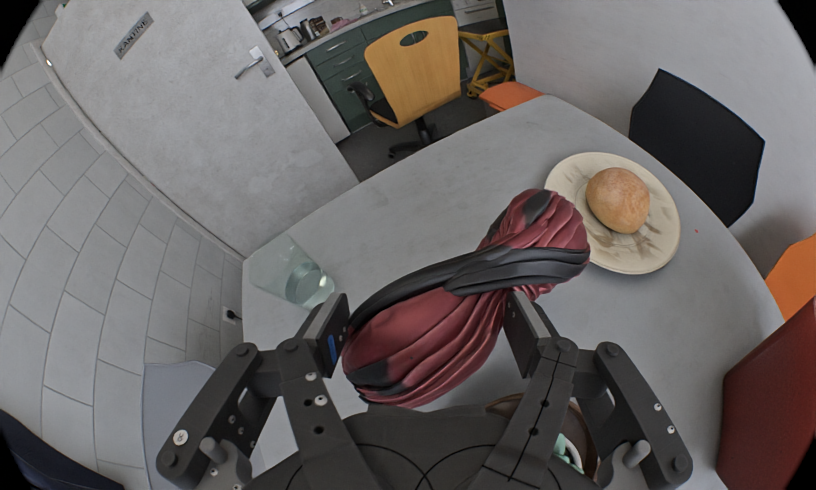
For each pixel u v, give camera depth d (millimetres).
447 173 394
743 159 197
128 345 455
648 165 274
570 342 74
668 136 402
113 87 405
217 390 57
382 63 806
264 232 1348
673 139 391
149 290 644
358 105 1913
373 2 1622
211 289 1009
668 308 184
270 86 825
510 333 109
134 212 669
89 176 427
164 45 451
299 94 908
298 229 447
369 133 2042
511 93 934
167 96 609
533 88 1026
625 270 210
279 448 244
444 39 817
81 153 375
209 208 1078
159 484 200
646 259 208
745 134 167
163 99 606
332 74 1630
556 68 800
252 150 993
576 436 164
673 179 246
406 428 53
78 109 309
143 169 740
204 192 1006
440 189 380
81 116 337
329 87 1702
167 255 806
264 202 1216
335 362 100
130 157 661
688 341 155
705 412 103
